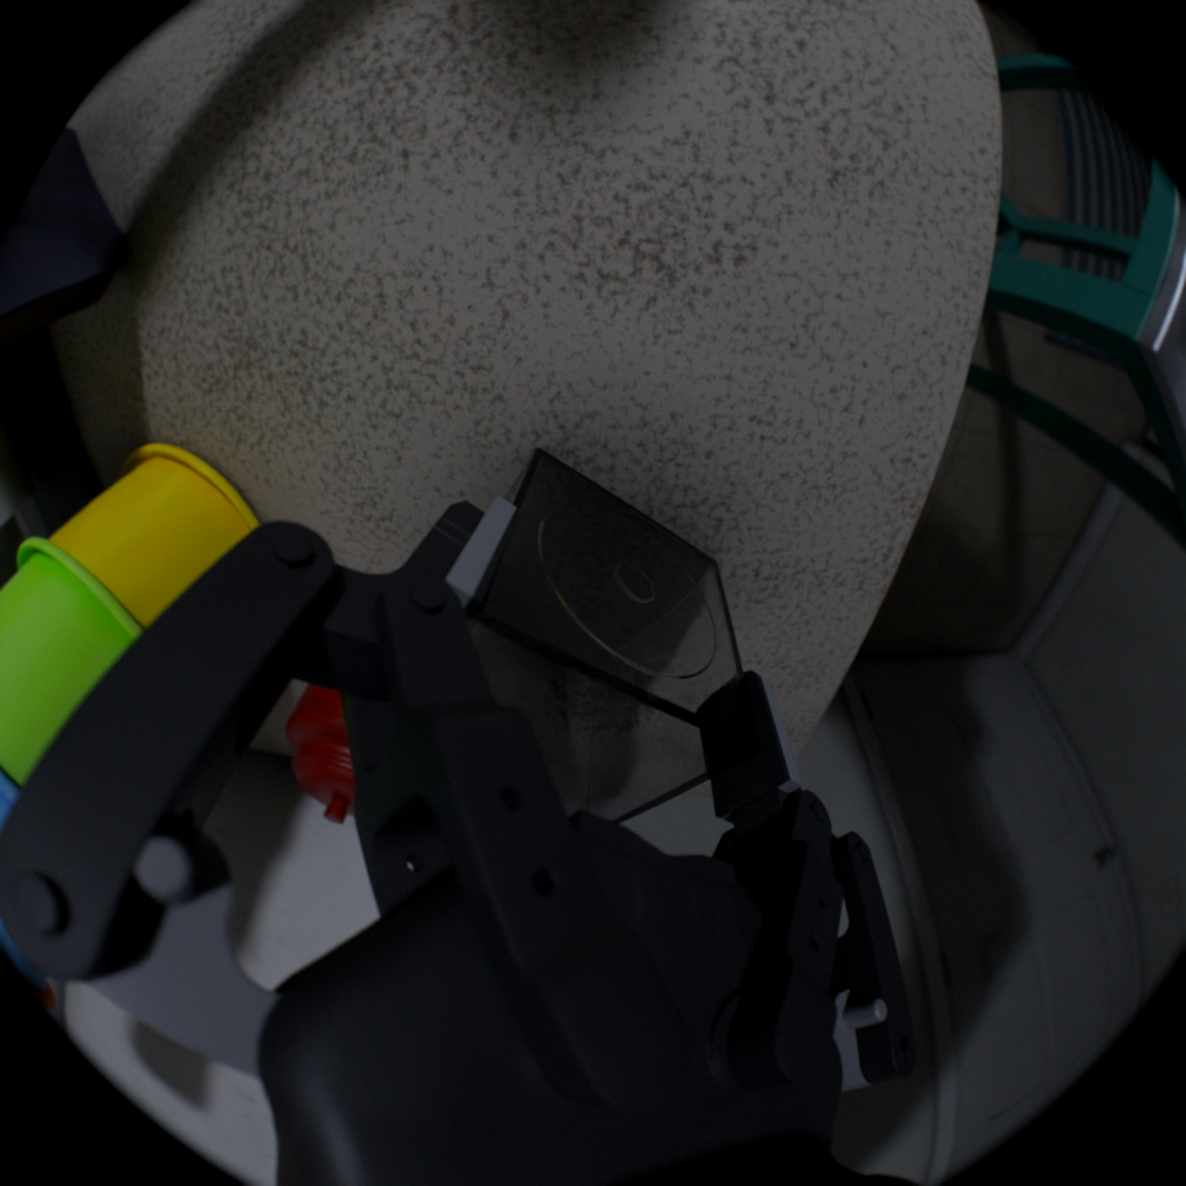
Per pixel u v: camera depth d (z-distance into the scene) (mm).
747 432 132
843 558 158
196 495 140
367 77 69
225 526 149
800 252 98
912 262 94
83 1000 102
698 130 81
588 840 52
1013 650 1424
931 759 1144
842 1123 441
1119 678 883
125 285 97
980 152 67
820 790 1117
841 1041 51
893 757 1168
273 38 53
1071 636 1126
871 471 135
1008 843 884
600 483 145
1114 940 497
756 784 98
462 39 65
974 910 767
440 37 64
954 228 84
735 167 86
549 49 68
